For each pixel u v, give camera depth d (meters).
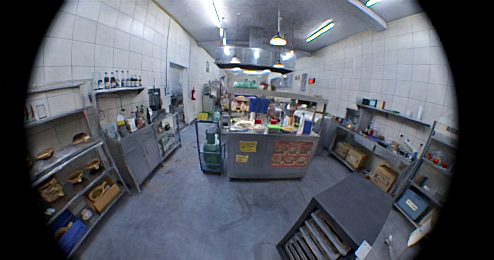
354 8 0.836
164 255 0.568
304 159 1.516
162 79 2.215
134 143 1.132
